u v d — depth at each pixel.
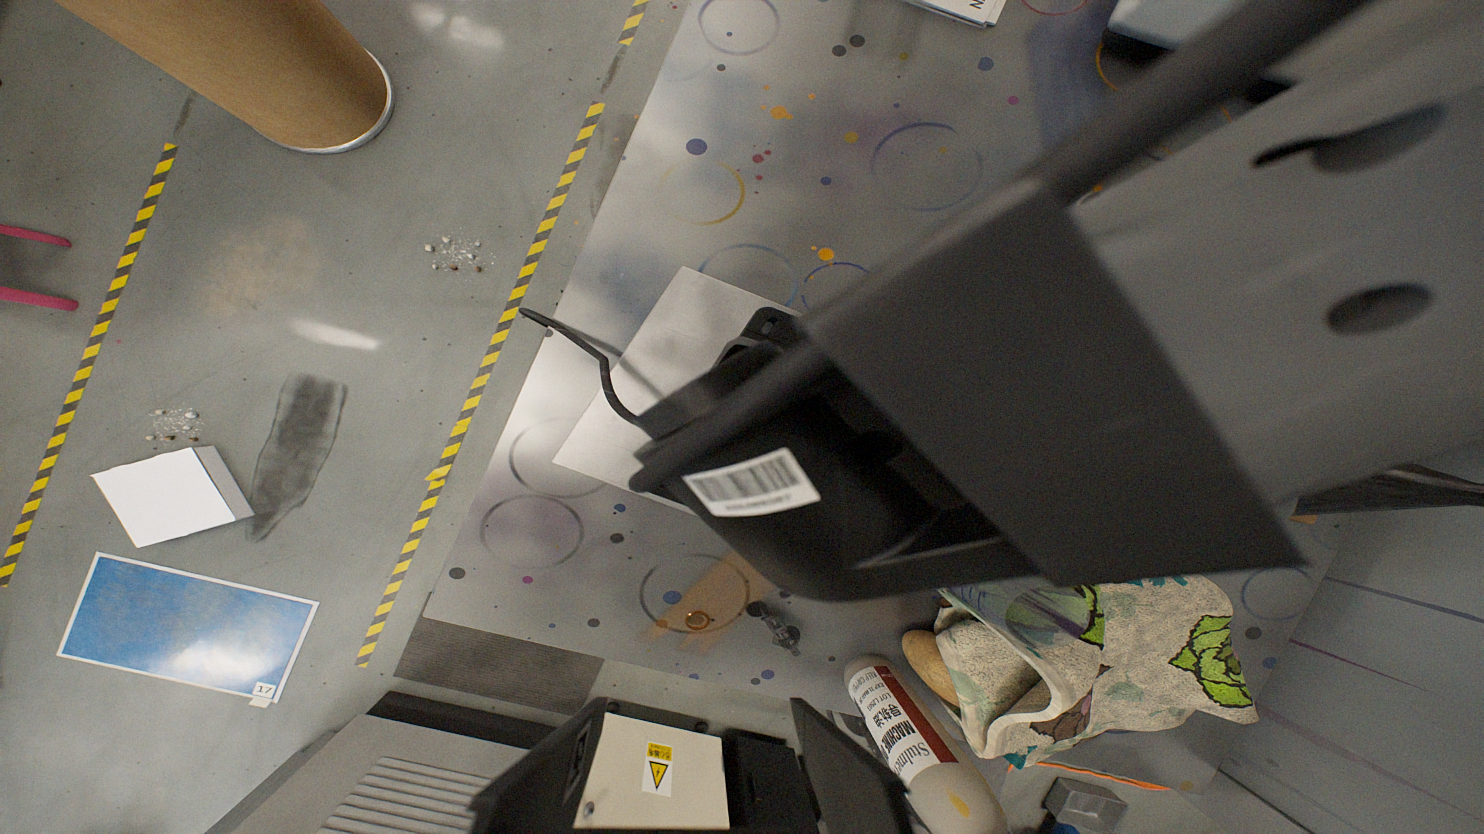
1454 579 0.197
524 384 0.207
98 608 1.076
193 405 1.054
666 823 0.821
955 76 0.203
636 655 0.217
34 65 0.991
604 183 1.046
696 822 0.838
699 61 0.199
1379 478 0.175
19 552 1.065
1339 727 0.209
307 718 1.116
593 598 0.215
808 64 0.200
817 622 0.219
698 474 0.053
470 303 1.056
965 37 0.201
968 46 0.202
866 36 0.200
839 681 0.221
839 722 1.159
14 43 0.987
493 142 1.032
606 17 1.020
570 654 1.119
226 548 1.080
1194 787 0.231
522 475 0.209
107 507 1.064
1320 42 0.173
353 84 0.915
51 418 1.046
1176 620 0.187
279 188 1.025
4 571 1.067
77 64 0.994
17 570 1.068
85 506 1.063
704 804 0.881
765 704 1.150
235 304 1.040
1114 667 0.192
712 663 0.219
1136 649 0.191
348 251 1.040
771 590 0.217
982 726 0.167
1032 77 0.204
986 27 0.201
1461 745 0.179
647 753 0.969
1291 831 0.207
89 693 1.095
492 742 1.024
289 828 0.755
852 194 0.205
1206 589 0.185
